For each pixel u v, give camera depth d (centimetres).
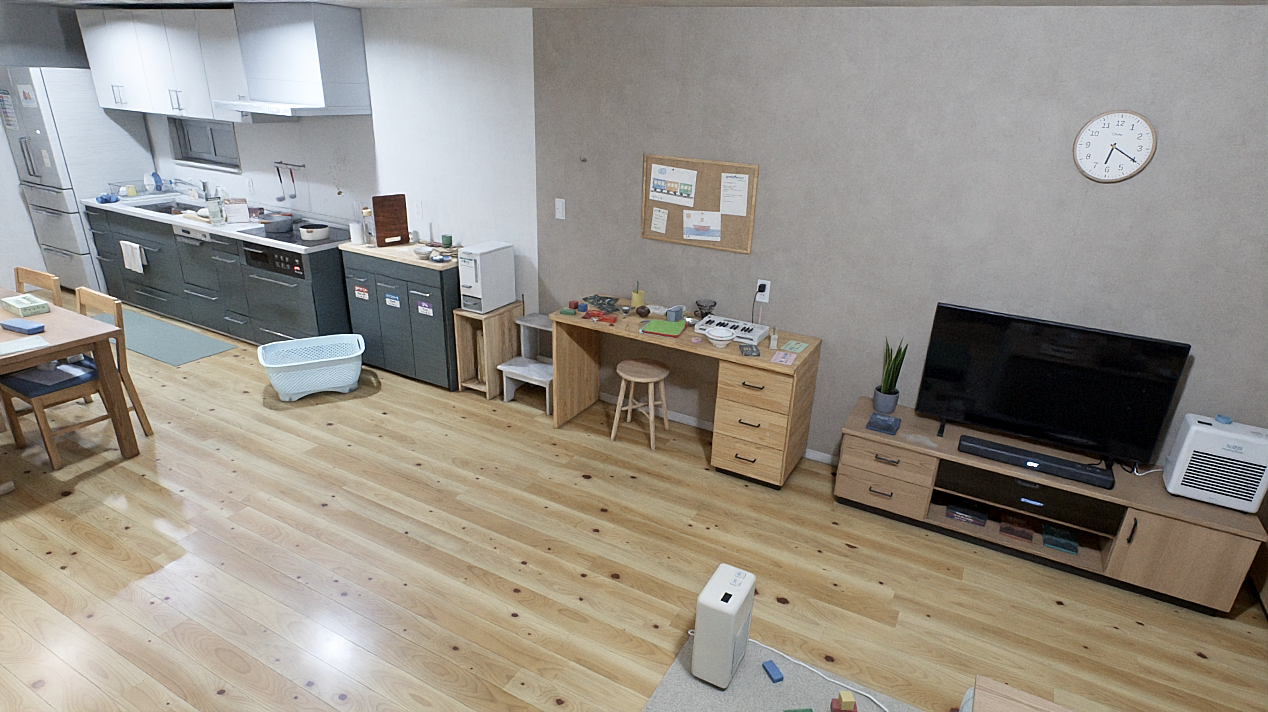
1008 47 280.5
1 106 541.6
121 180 571.4
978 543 315.2
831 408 367.5
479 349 433.1
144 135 579.4
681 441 394.5
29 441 362.8
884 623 266.7
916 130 306.1
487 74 403.7
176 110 497.9
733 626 221.4
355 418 402.7
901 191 317.0
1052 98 279.0
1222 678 248.6
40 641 240.1
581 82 376.5
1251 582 298.3
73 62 583.2
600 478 354.2
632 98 365.3
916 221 318.0
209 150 567.7
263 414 402.2
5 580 267.0
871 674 243.1
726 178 353.2
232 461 353.5
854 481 329.4
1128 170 272.7
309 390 421.4
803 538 314.7
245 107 423.3
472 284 412.5
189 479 336.6
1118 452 293.7
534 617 261.3
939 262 318.9
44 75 513.0
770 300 364.5
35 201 565.0
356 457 362.6
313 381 418.6
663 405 398.4
